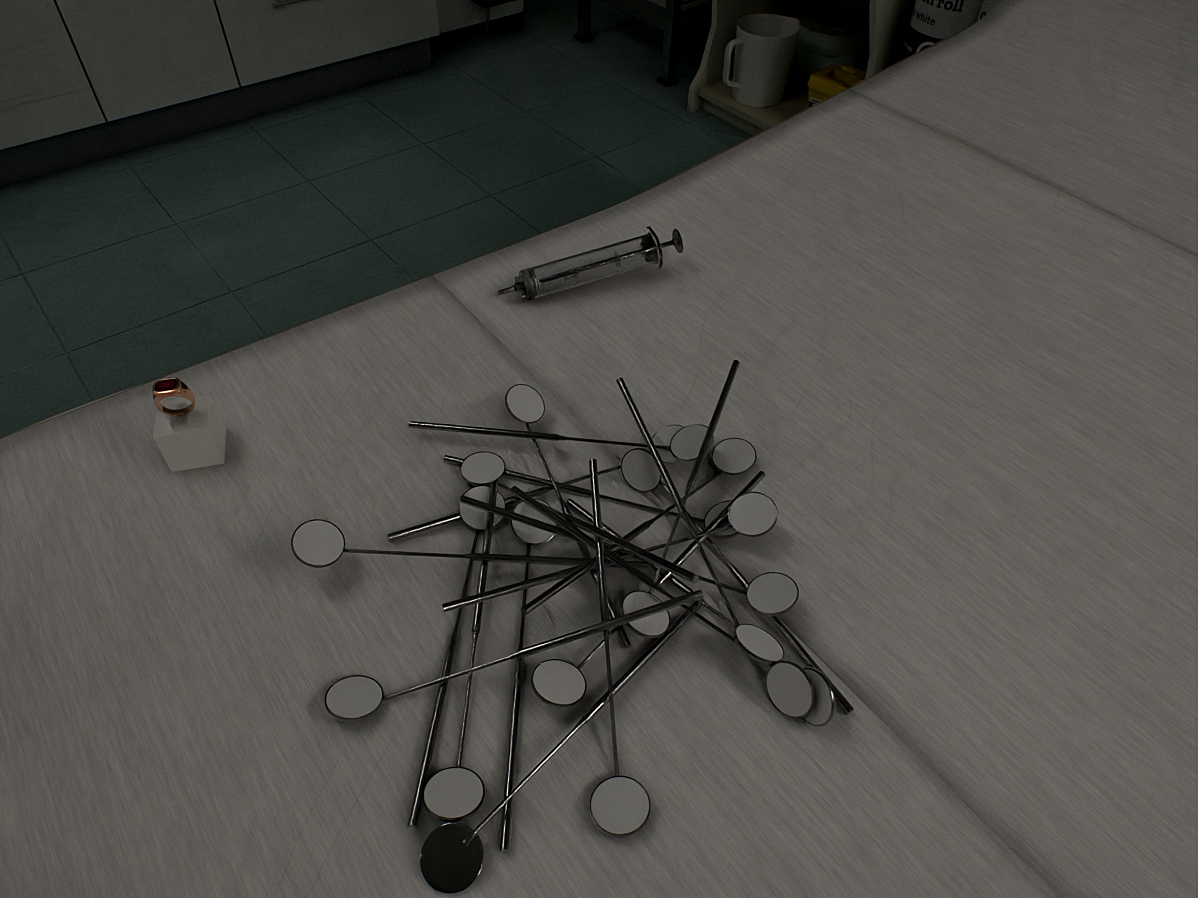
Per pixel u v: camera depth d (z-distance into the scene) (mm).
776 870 352
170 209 1774
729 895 345
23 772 373
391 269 1643
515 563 456
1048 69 801
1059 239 643
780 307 615
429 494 488
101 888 342
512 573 451
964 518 484
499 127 2058
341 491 488
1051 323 587
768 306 616
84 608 431
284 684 404
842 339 590
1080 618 439
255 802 366
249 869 347
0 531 463
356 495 486
